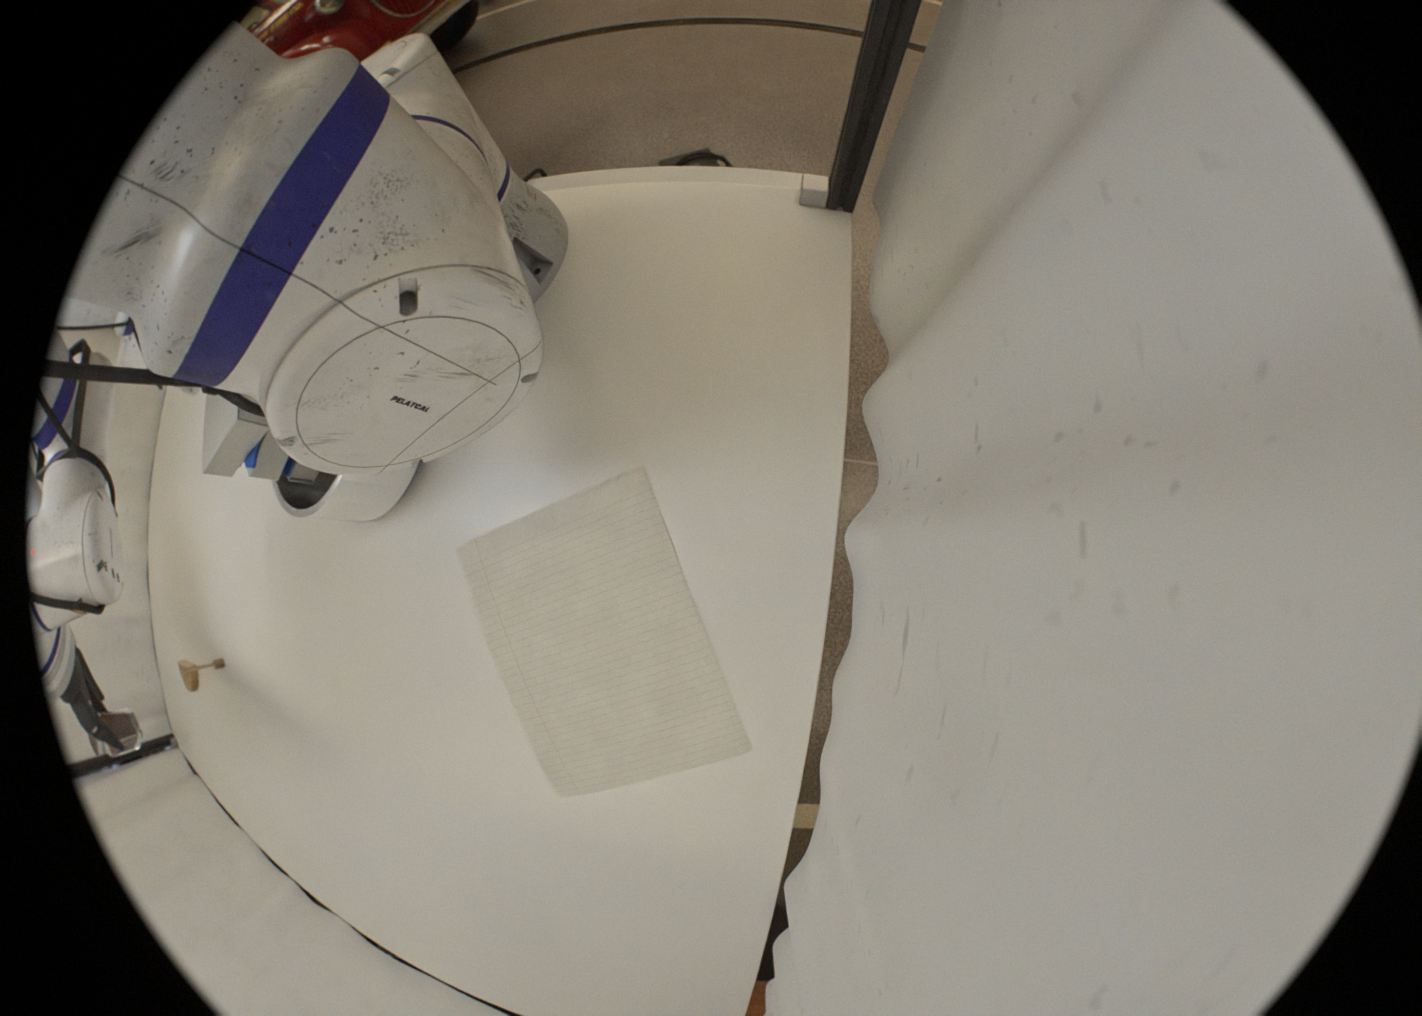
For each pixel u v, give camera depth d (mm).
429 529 370
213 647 370
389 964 328
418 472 371
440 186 116
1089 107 67
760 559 366
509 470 370
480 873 358
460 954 352
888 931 144
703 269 374
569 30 1319
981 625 151
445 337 146
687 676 363
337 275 90
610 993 350
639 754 361
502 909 356
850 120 248
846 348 370
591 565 366
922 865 143
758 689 363
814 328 371
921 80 197
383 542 370
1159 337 73
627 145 1270
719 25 1302
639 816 360
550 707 363
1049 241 104
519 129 1284
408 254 111
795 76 1279
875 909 166
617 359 372
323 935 278
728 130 1267
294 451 131
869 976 150
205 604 372
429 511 370
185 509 379
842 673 345
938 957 102
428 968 350
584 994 350
